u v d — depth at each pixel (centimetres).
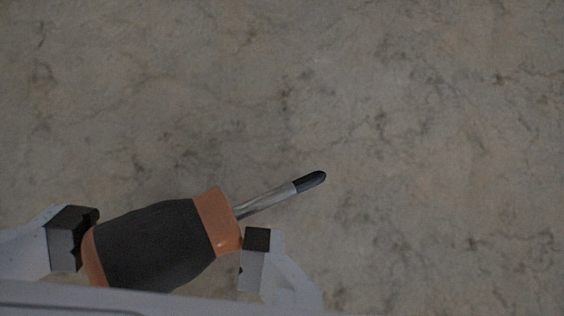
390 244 14.9
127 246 10.9
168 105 15.6
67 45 15.9
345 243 14.8
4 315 7.1
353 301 14.4
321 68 16.3
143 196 14.8
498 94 16.6
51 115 15.2
